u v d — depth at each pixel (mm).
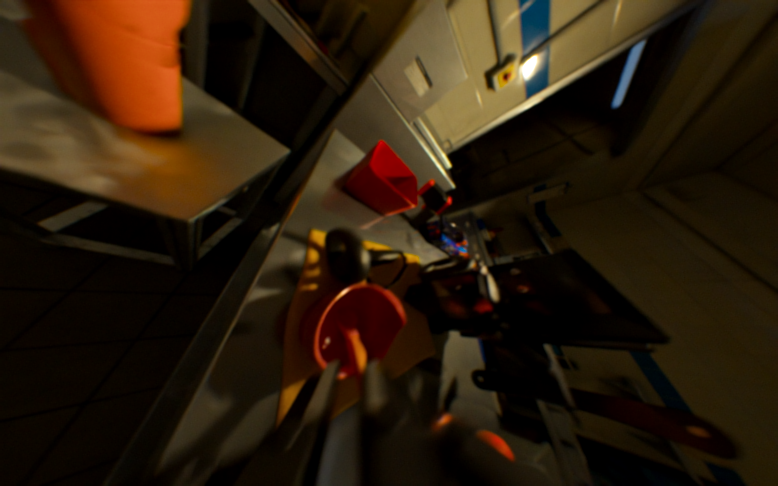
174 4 164
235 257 814
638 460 1039
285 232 207
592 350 1341
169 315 610
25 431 398
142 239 628
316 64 471
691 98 897
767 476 834
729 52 734
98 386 476
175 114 256
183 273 672
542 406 979
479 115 985
